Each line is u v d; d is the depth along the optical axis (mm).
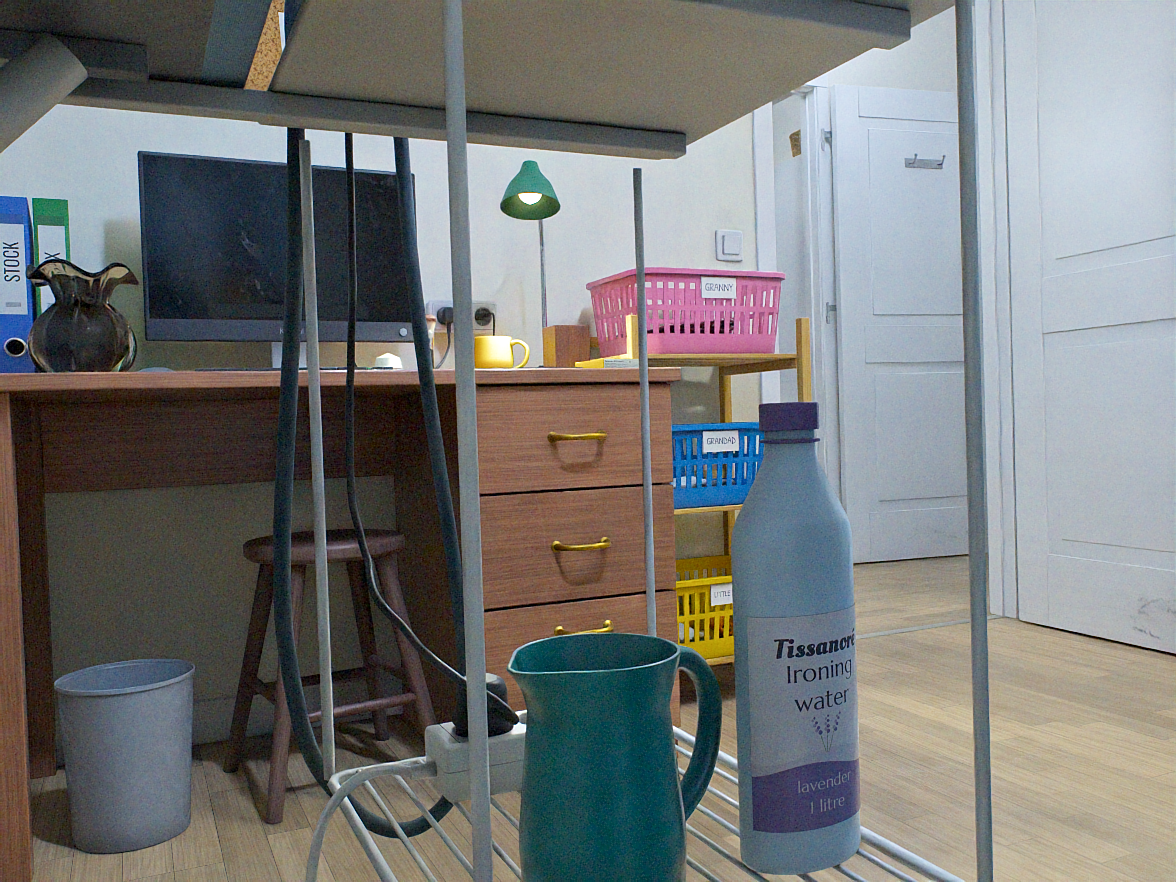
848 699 543
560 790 464
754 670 527
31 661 1912
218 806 1743
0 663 1443
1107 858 1430
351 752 2011
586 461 1807
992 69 3075
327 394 1961
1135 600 2648
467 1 510
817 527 529
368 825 764
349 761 1957
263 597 1884
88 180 2010
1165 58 2510
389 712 2259
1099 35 2683
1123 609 2683
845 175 4233
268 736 2136
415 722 2155
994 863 1426
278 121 644
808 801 528
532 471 1764
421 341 803
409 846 585
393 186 2107
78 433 1956
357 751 2016
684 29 556
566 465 1791
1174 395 2524
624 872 457
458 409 387
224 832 1629
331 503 2214
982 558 497
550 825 466
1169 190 2514
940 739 1971
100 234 2020
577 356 2025
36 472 1913
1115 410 2683
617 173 2501
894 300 4310
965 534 4425
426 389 805
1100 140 2693
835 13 518
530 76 623
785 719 525
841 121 4224
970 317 494
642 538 1855
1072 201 2784
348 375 756
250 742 2098
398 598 1830
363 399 2186
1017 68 2941
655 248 2547
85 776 1552
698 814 1638
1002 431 3096
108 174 2025
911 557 4348
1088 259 2749
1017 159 2954
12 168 1955
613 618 1832
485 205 2358
